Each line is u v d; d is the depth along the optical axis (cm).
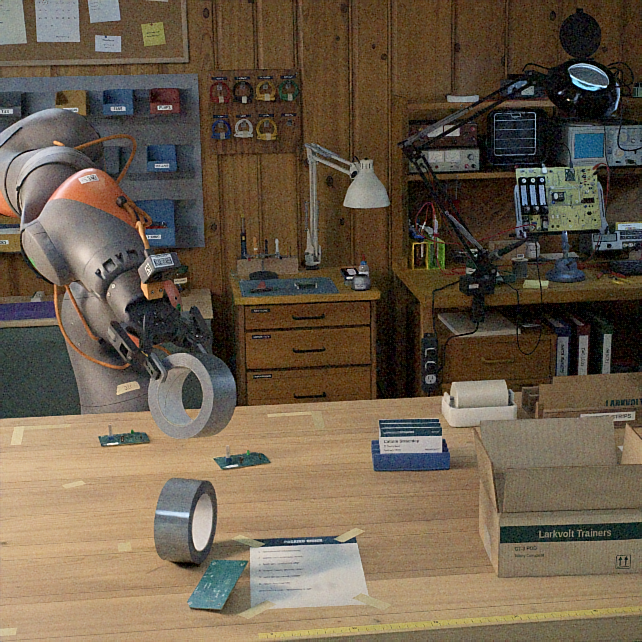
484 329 396.3
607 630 147.7
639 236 429.5
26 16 420.5
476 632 145.7
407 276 409.8
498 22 440.8
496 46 442.9
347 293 394.5
